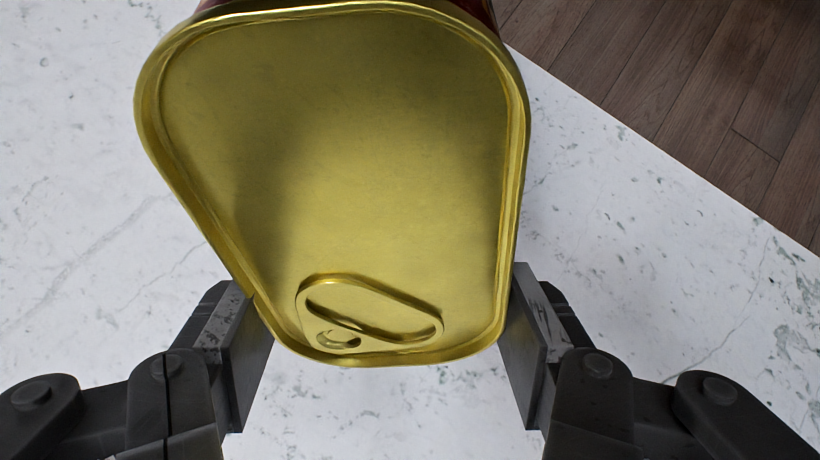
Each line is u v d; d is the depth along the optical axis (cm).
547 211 25.2
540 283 12.0
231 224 8.9
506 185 8.2
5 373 20.0
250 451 20.7
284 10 5.4
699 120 117.5
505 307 10.7
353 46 6.1
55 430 7.1
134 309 21.3
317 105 6.8
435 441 21.9
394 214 8.7
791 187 117.2
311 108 6.9
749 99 121.1
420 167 7.8
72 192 22.0
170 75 6.4
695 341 24.8
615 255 25.2
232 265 9.5
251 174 7.9
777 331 25.6
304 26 5.9
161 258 21.9
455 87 6.6
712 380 8.0
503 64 6.0
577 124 26.6
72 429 7.5
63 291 21.0
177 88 6.6
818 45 128.4
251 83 6.5
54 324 20.7
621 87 116.4
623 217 25.8
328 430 21.3
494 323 12.0
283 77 6.5
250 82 6.5
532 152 25.8
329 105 6.8
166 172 7.4
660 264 25.5
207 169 7.8
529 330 9.8
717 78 121.1
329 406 21.6
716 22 125.1
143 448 6.1
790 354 25.4
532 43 115.4
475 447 22.1
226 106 6.8
